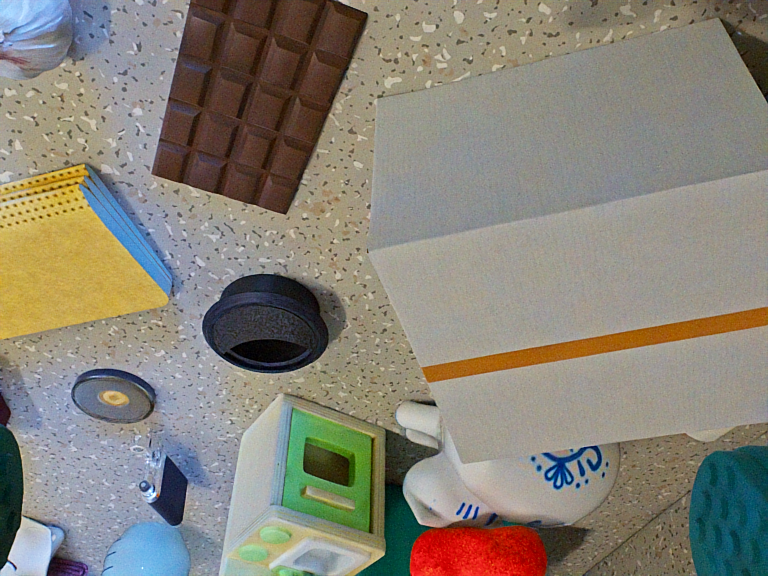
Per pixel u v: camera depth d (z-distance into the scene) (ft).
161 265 1.424
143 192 1.306
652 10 1.064
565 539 2.242
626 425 1.198
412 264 0.950
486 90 1.101
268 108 1.161
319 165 1.262
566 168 0.941
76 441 1.877
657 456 1.907
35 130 1.216
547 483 1.514
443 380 1.123
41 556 2.213
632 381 1.119
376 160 1.059
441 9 1.065
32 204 1.247
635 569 2.163
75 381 1.679
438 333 1.046
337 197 1.311
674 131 0.933
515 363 1.092
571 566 2.375
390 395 1.728
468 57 1.118
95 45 1.108
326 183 1.289
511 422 1.196
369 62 1.125
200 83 1.131
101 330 1.571
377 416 1.789
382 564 1.846
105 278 1.381
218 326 1.435
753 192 0.868
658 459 1.917
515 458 1.496
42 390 1.724
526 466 1.501
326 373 1.671
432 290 0.984
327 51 1.097
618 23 1.078
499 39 1.097
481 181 0.968
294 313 1.407
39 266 1.351
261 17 1.055
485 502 1.532
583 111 1.008
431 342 1.060
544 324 1.032
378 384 1.698
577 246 0.927
